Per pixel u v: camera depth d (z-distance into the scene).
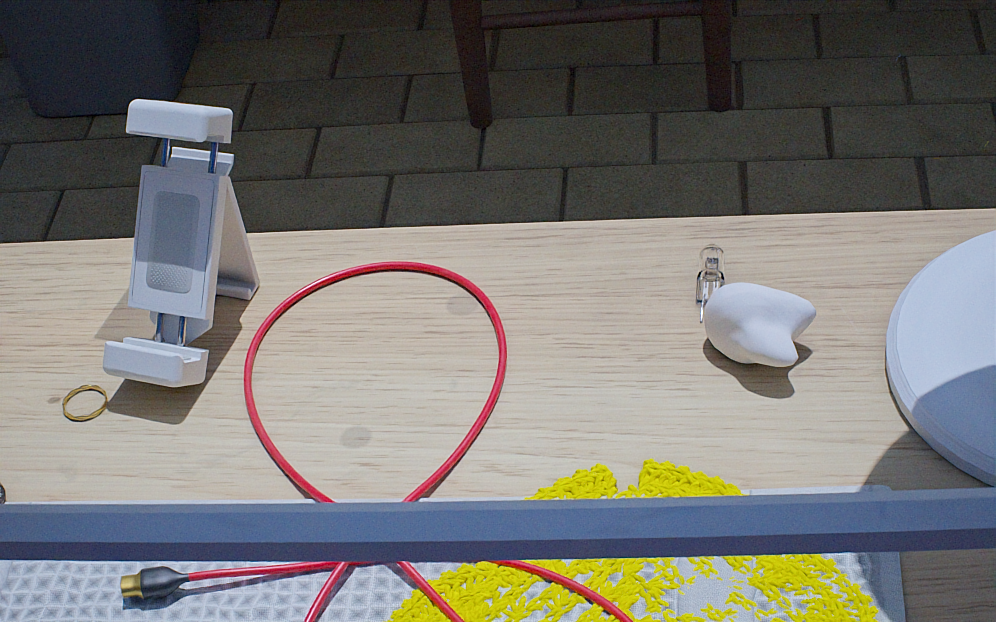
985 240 0.763
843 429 0.706
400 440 0.728
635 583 0.655
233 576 0.673
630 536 0.117
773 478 0.692
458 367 0.755
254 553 0.120
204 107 0.731
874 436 0.702
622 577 0.659
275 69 2.299
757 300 0.725
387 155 2.138
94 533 0.121
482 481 0.707
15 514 0.122
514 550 0.118
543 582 0.662
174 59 2.245
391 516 0.119
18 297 0.820
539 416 0.730
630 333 0.760
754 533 0.116
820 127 2.093
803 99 2.135
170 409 0.755
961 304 0.734
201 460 0.731
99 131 2.241
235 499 0.713
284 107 2.234
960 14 2.238
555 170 2.082
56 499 0.722
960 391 0.698
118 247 0.839
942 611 0.635
